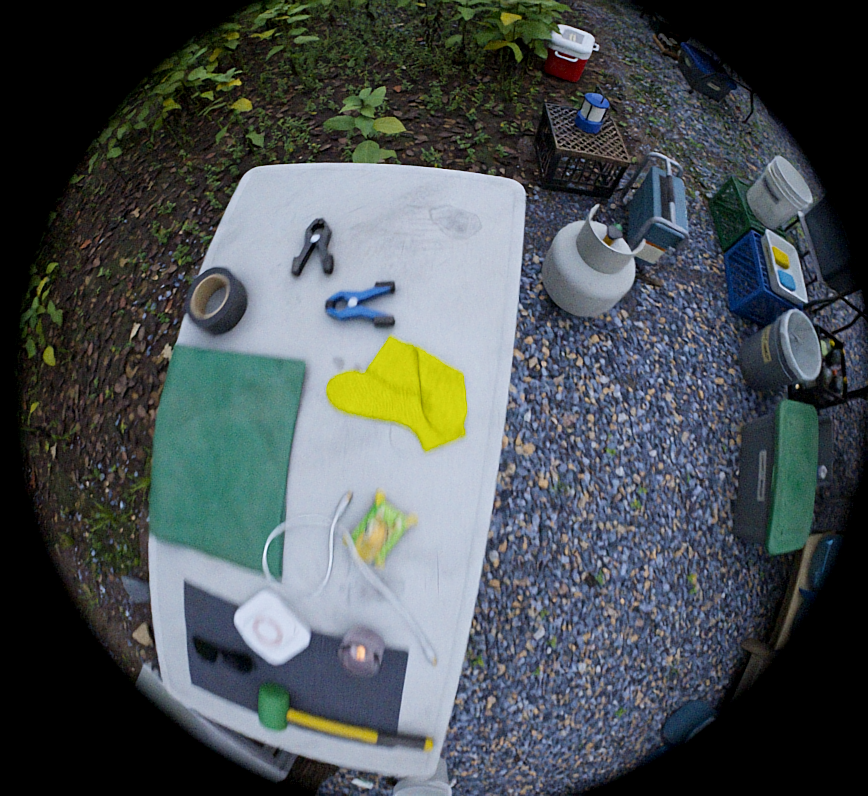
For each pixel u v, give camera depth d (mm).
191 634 498
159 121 1386
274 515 549
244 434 576
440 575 545
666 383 1374
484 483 574
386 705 489
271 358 592
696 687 1091
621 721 1072
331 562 540
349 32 1772
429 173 683
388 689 497
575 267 1133
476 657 1165
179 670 475
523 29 1164
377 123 1161
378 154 1225
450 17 1934
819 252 1172
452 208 666
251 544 538
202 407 575
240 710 466
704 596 1196
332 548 549
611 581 1227
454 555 551
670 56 1989
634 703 1096
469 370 607
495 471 579
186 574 525
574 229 1155
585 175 1563
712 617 1178
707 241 1534
